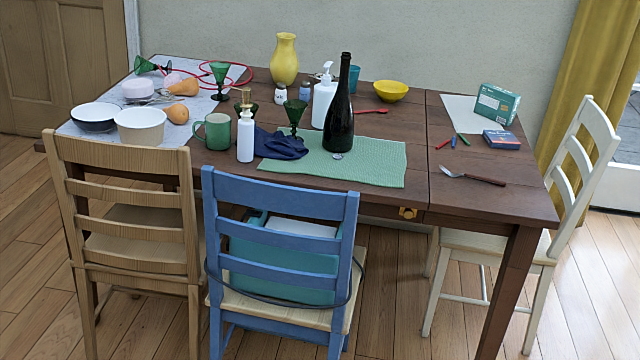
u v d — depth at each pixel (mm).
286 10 2682
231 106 2008
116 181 2931
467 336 2171
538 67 2631
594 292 2463
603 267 2627
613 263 2661
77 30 2905
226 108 1989
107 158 1418
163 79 2170
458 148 1862
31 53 3008
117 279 1706
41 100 3135
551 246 1879
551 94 2617
